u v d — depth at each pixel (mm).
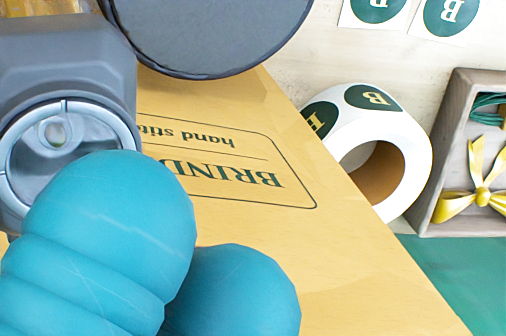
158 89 510
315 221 437
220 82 548
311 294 381
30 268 71
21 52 219
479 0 670
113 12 463
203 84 536
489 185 762
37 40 221
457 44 684
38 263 71
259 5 483
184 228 75
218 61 492
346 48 657
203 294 86
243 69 503
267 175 463
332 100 658
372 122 636
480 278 1009
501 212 761
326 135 637
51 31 223
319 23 640
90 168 74
